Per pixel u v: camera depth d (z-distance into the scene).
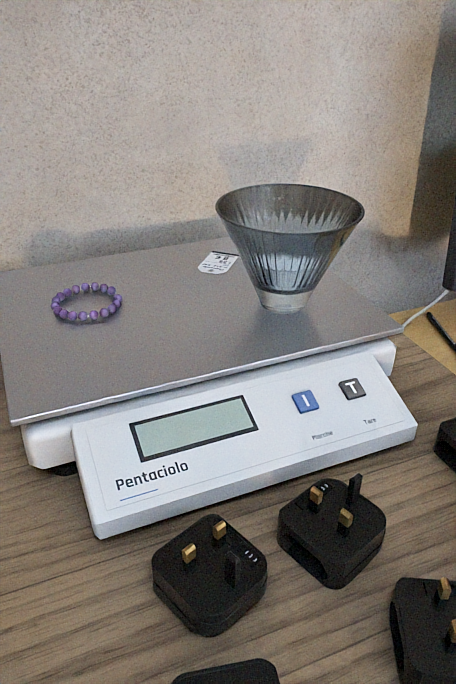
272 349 0.433
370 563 0.339
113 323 0.464
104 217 0.635
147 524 0.352
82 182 0.606
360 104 0.687
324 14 0.615
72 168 0.595
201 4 0.563
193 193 0.662
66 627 0.305
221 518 0.337
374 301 0.866
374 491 0.387
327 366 0.434
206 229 0.692
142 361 0.419
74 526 0.361
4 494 0.383
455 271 0.655
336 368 0.434
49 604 0.316
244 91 0.624
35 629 0.304
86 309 0.484
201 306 0.489
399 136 0.732
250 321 0.468
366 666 0.288
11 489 0.386
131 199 0.636
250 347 0.435
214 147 0.643
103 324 0.463
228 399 0.402
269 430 0.391
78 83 0.556
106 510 0.341
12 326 0.459
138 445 0.370
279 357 0.425
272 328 0.459
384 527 0.332
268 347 0.435
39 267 0.553
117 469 0.358
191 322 0.466
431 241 0.848
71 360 0.419
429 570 0.335
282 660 0.290
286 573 0.333
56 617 0.309
